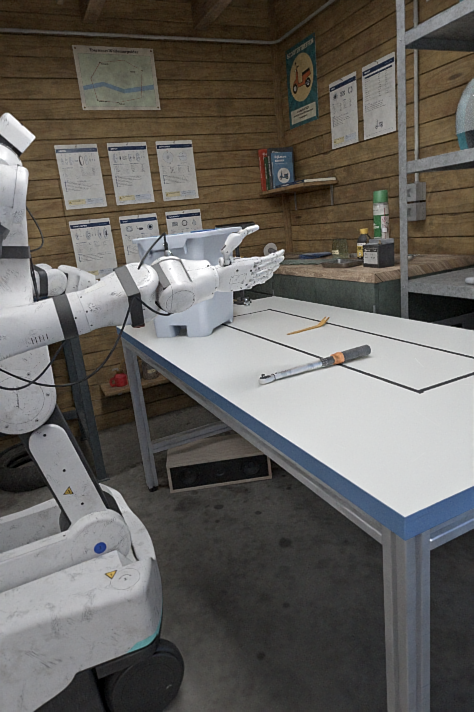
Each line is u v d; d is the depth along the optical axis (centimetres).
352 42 230.3
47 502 140.6
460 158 140.6
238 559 163.7
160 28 256.3
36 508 125.6
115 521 115.9
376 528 64.5
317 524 177.4
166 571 161.9
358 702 111.9
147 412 296.1
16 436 266.7
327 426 82.6
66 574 109.4
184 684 121.1
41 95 239.2
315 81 260.4
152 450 208.2
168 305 92.1
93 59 245.6
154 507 200.1
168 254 94.2
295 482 206.9
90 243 261.9
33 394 102.0
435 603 136.9
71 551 112.5
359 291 180.4
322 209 278.6
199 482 209.3
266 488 204.8
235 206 293.9
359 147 240.7
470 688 112.2
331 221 273.3
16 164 80.3
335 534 170.8
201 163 279.9
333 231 273.6
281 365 119.3
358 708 110.6
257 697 115.7
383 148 226.3
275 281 236.8
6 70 231.1
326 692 115.1
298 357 124.3
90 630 100.6
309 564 157.7
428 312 185.9
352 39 229.9
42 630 97.9
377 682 116.1
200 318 156.6
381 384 99.1
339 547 164.0
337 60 242.1
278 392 101.2
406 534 57.2
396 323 148.1
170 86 264.2
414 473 65.3
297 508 188.4
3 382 99.0
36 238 252.5
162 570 162.5
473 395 88.6
